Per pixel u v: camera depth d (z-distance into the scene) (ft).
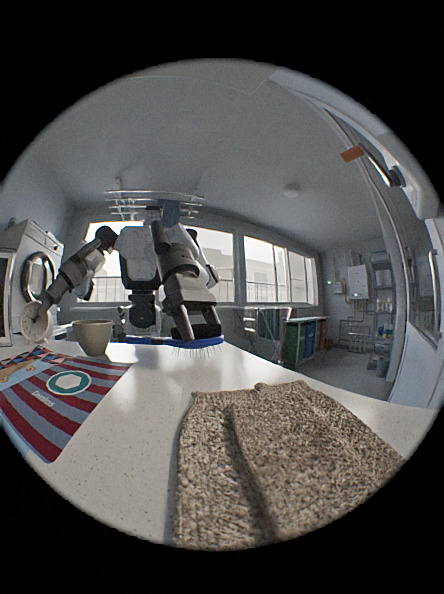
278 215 5.493
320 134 0.988
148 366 0.689
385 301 4.506
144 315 1.975
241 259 6.218
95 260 1.089
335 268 8.071
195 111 0.996
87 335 0.625
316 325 6.754
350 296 6.601
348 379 3.798
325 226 5.487
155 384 0.512
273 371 0.632
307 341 6.568
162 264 0.903
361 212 3.260
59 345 0.680
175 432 0.263
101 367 0.553
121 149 1.608
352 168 1.508
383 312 3.420
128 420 0.268
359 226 4.297
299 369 5.978
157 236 0.870
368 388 2.619
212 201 4.824
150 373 0.609
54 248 1.617
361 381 3.241
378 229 3.634
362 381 3.206
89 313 3.748
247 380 0.569
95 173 2.010
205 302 0.902
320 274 9.266
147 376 0.573
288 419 0.256
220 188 4.048
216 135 1.808
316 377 4.828
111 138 1.080
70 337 2.623
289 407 0.302
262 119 1.140
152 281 1.903
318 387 0.410
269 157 2.414
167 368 0.690
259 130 1.516
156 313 2.123
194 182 3.682
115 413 0.279
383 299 4.648
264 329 5.671
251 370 0.670
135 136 1.358
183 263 0.877
